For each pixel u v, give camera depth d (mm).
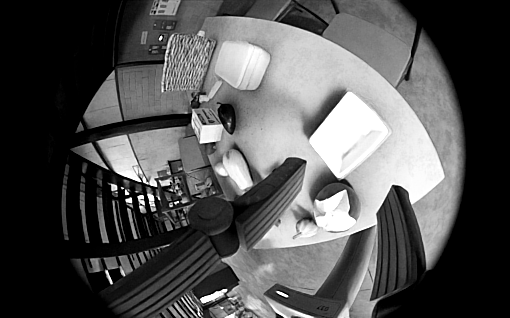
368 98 149
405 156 109
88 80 615
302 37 205
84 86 604
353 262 292
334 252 873
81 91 559
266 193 50
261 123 370
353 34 248
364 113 138
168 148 4999
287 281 1471
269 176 63
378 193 155
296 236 247
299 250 1235
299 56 229
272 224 57
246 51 255
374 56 227
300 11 653
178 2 1085
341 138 189
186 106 3925
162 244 597
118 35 833
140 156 4271
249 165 450
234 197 564
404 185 111
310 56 210
